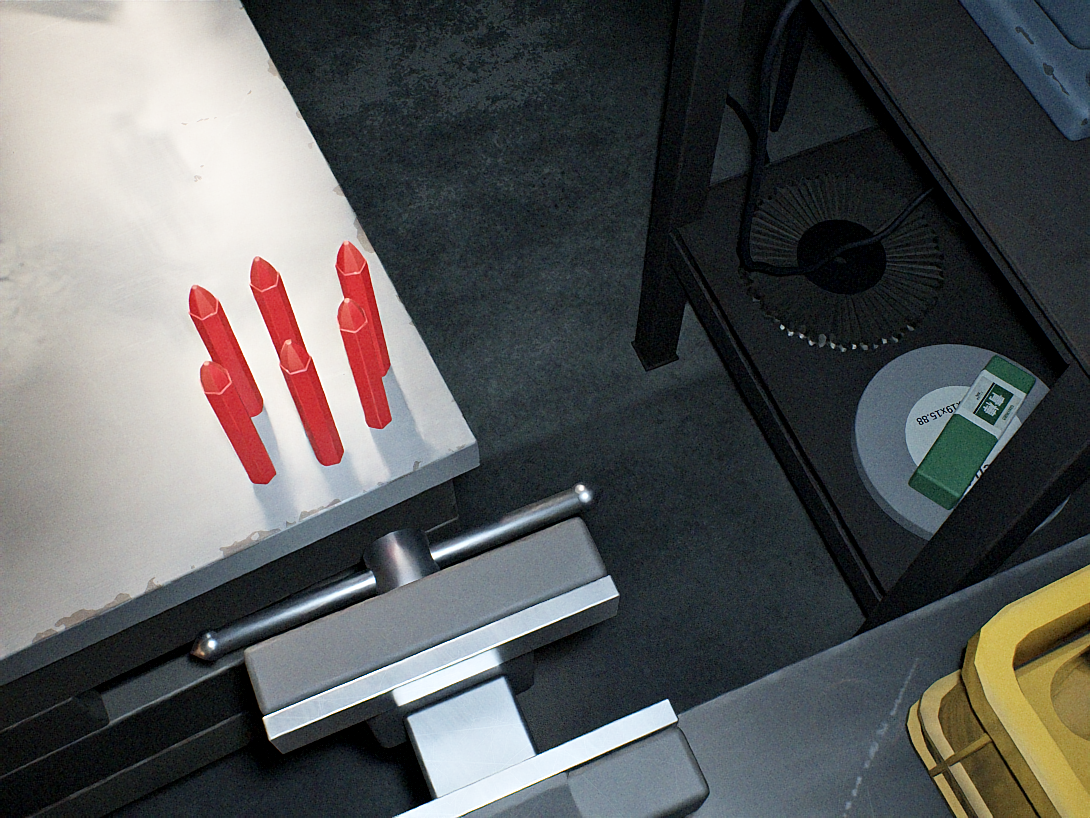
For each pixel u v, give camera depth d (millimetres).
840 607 1441
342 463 618
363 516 633
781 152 1743
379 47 1833
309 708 496
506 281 1646
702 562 1466
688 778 483
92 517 605
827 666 676
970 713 577
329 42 1837
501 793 481
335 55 1826
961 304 1266
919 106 748
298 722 493
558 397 1566
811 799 644
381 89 1796
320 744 1370
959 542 931
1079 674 620
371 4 1872
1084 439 731
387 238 1677
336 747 1368
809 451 1190
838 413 1209
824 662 677
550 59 1822
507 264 1658
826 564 1465
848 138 1370
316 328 654
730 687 1398
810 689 670
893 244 1280
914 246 1277
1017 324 1255
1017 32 739
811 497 1192
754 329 1252
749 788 647
